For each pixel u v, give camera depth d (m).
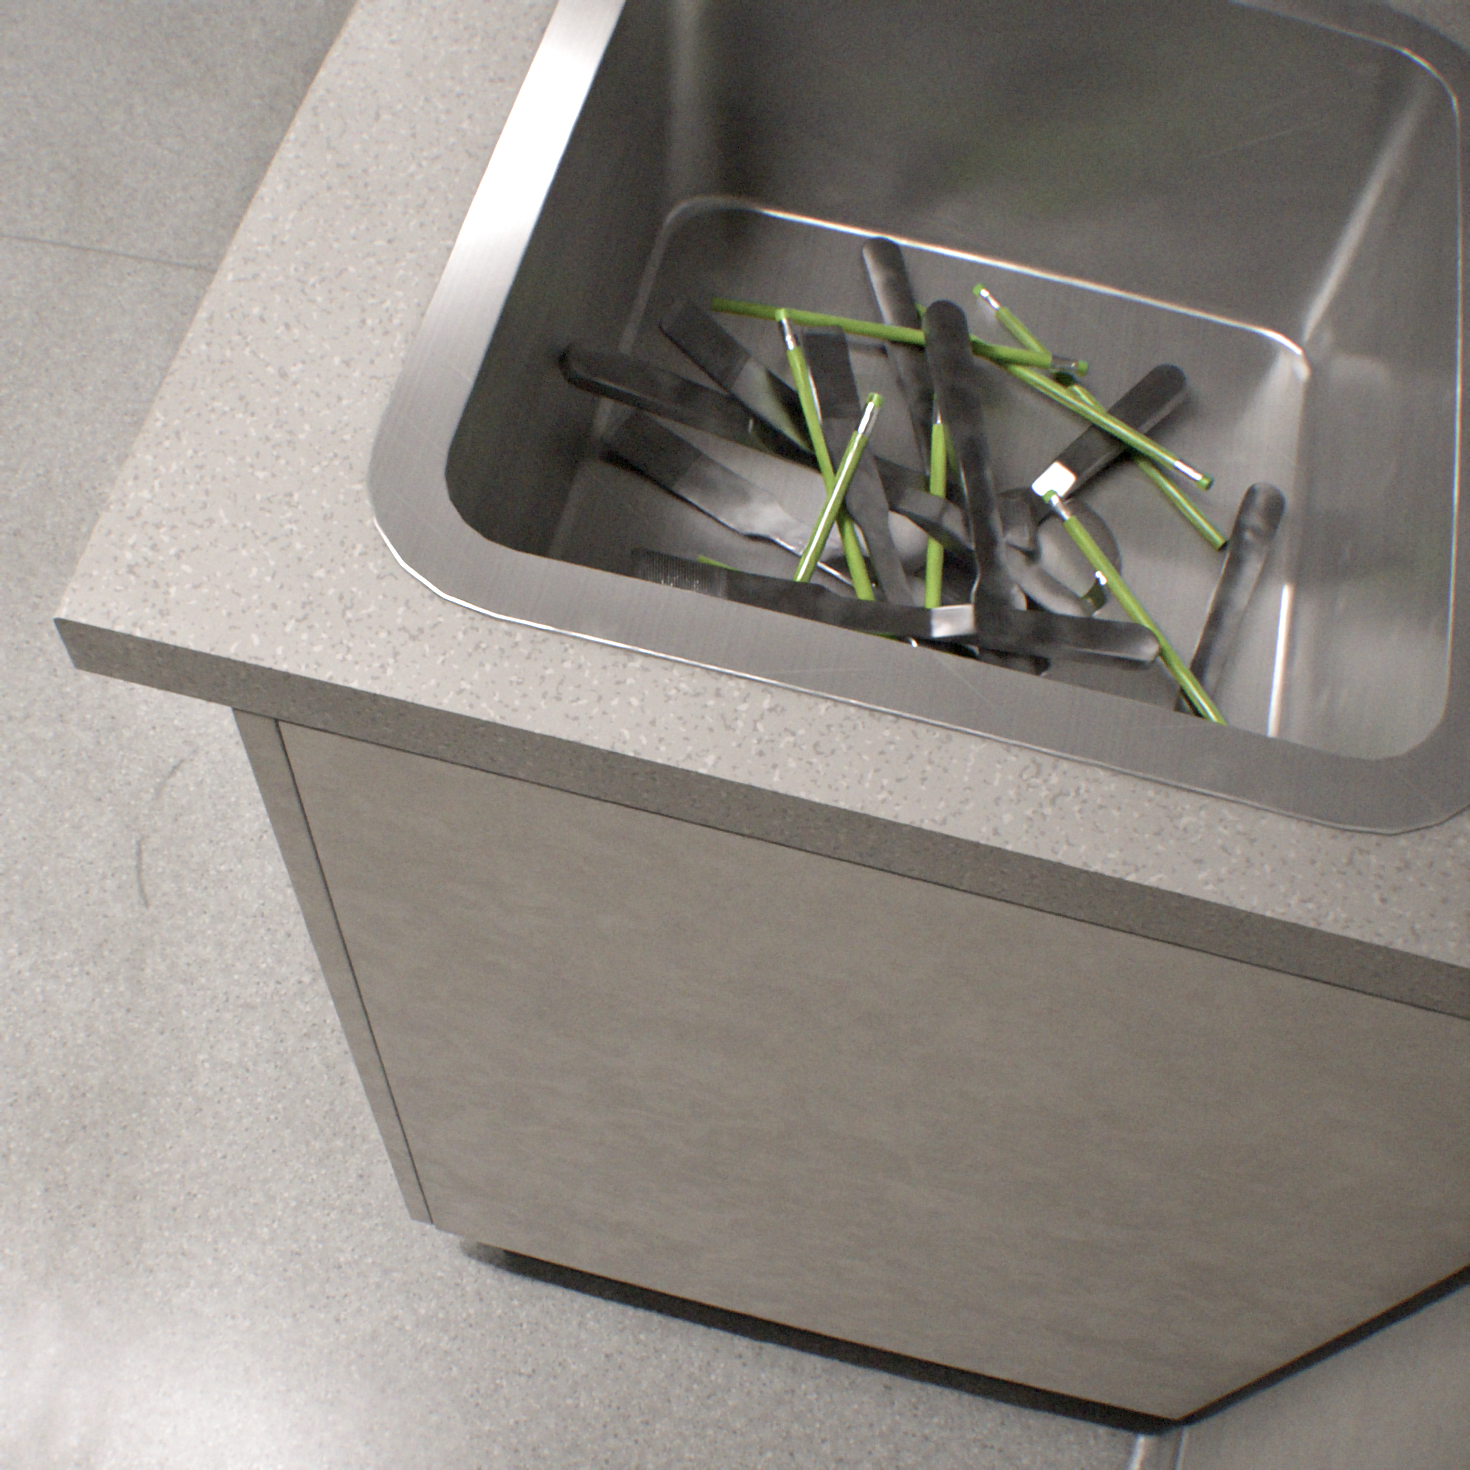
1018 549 0.894
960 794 0.634
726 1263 1.248
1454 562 0.668
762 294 0.974
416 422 0.697
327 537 0.680
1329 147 0.849
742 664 0.653
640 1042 0.898
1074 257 0.966
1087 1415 1.432
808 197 0.986
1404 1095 0.711
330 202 0.747
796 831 0.657
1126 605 0.876
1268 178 0.879
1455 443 0.692
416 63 0.780
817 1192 1.041
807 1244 1.148
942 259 0.983
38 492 1.803
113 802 1.664
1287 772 0.633
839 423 0.856
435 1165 1.225
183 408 0.705
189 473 0.693
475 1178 1.227
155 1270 1.493
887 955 0.729
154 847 1.645
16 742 1.690
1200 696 0.850
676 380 0.845
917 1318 1.246
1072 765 0.638
